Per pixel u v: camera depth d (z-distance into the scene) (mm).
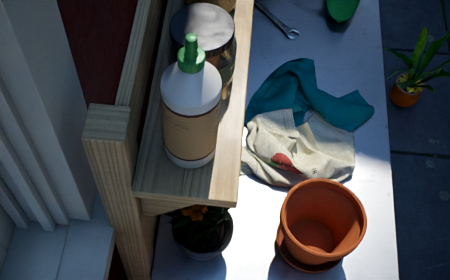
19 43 432
